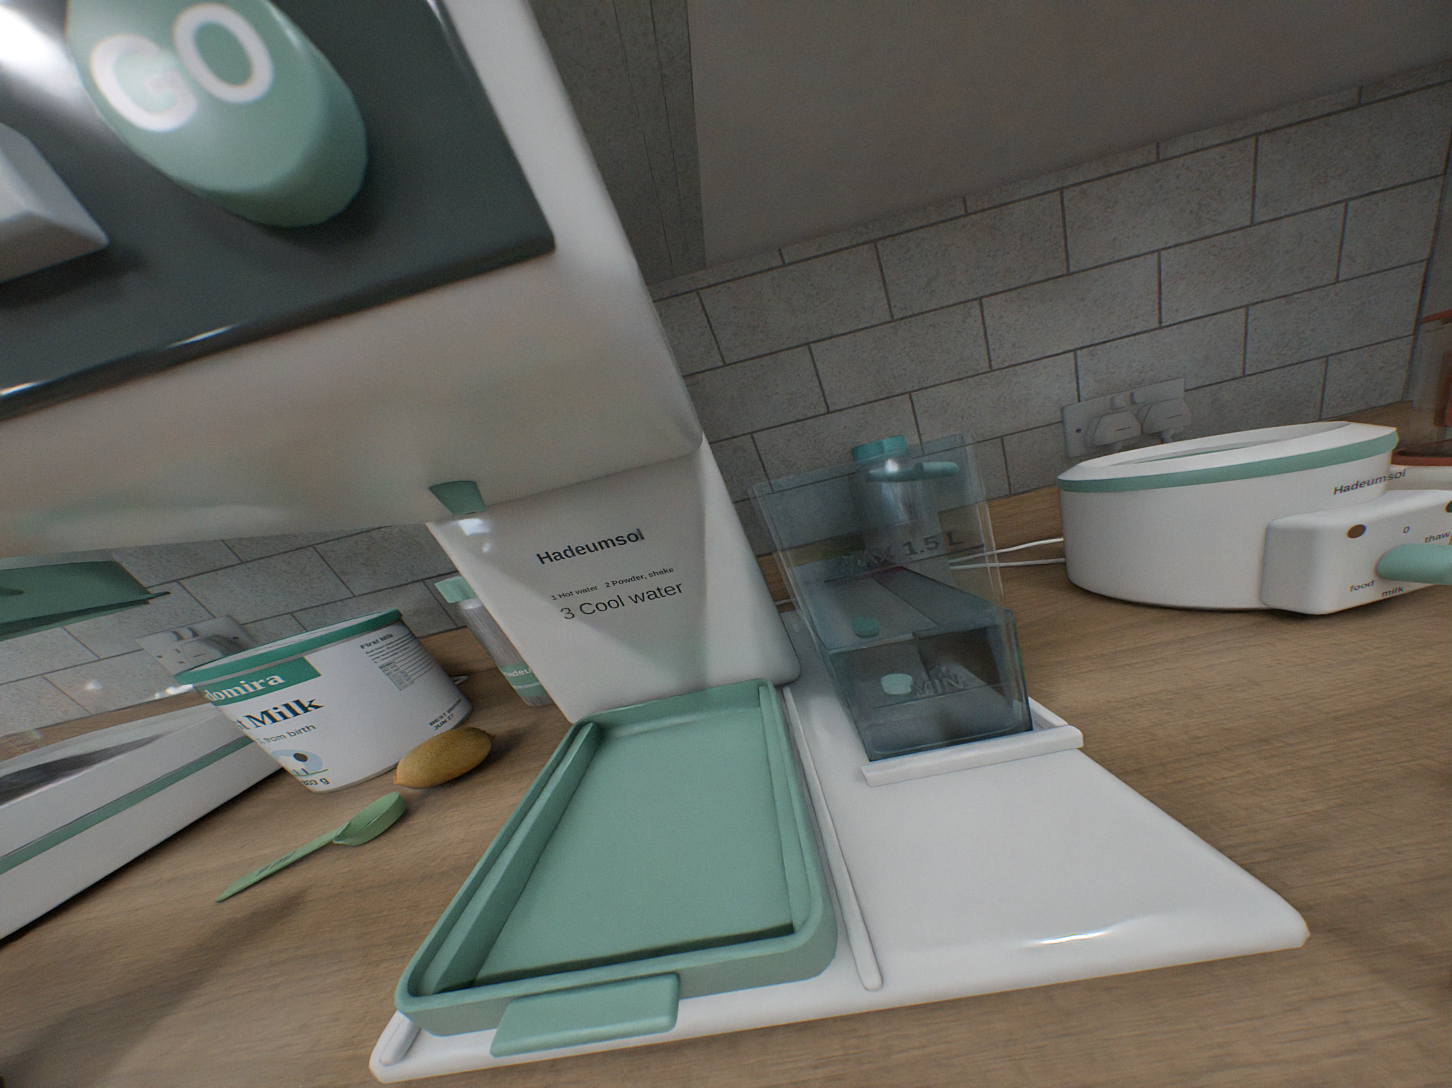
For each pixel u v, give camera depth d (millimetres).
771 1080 92
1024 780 135
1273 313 389
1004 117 270
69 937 198
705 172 254
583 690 228
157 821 260
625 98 198
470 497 114
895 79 223
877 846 125
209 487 67
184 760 282
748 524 446
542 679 227
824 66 207
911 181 311
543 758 254
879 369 394
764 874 123
